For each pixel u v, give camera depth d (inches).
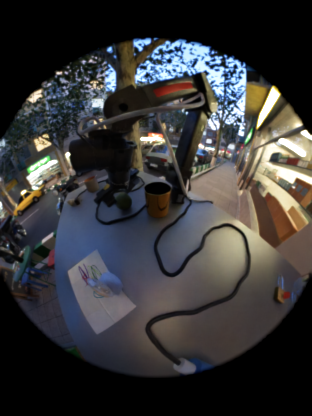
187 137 6.57
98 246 7.27
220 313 2.32
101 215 10.72
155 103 2.98
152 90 2.19
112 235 8.45
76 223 9.32
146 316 3.03
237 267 4.91
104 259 6.33
